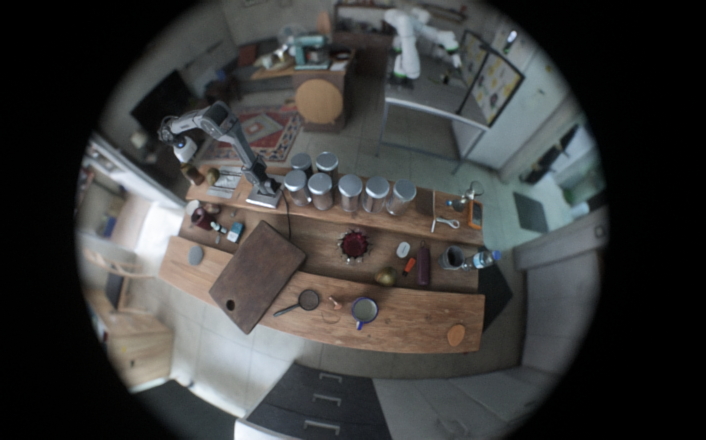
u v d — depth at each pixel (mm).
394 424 545
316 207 754
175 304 1339
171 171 1706
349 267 701
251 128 2148
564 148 1105
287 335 1295
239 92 2378
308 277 655
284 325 591
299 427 473
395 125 2101
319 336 578
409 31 721
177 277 644
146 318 1069
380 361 1210
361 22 1758
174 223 1667
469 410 567
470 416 512
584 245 641
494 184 1790
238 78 2219
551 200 1726
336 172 711
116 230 1659
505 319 1245
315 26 1927
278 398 651
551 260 973
